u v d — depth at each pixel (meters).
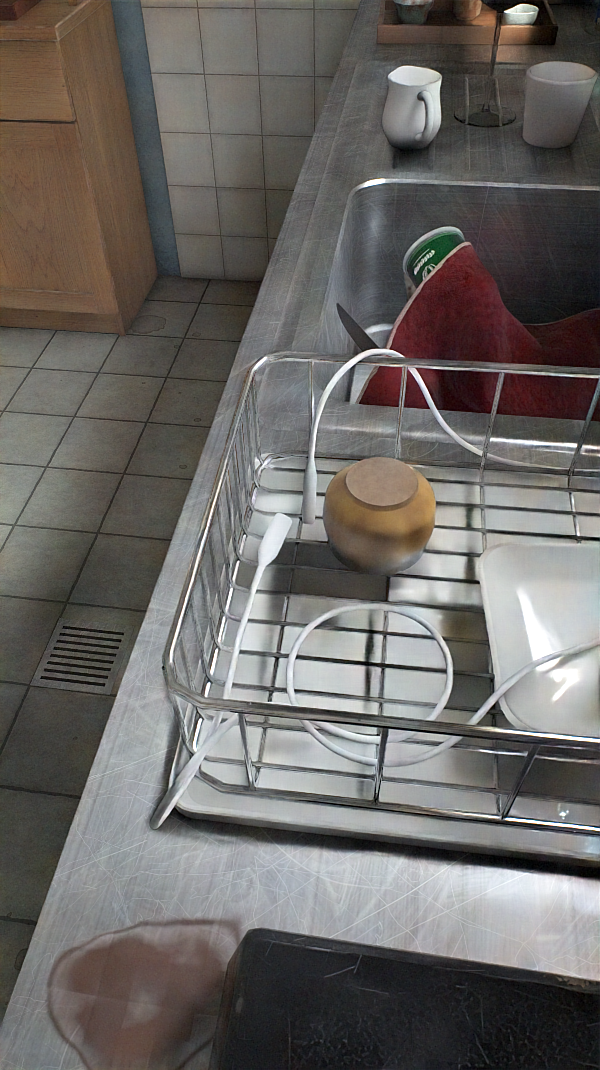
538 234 0.916
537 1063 0.255
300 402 0.607
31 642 1.496
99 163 1.946
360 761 0.375
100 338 2.237
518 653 0.411
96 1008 0.324
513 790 0.327
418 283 0.860
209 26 1.929
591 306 0.969
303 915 0.348
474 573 0.480
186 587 0.345
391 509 0.429
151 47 1.985
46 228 2.008
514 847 0.353
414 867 0.362
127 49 2.003
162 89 2.057
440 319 0.833
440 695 0.420
